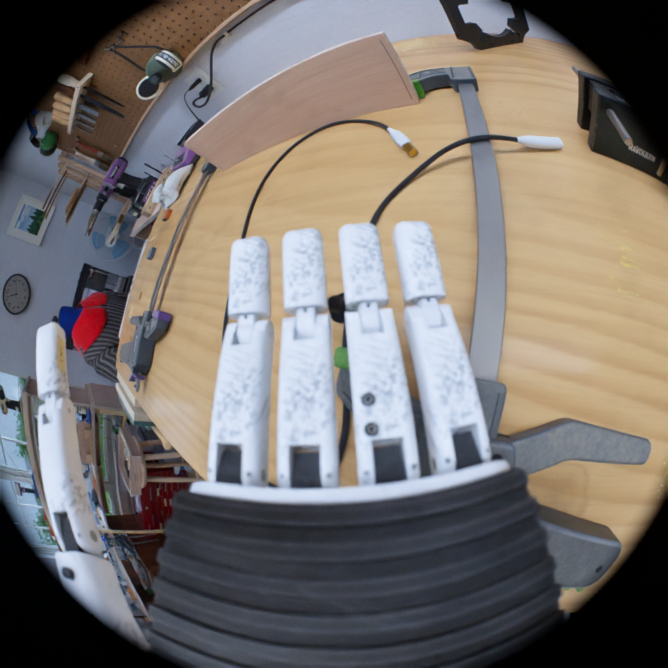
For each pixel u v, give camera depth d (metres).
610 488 0.058
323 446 0.057
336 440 0.063
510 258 0.126
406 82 0.159
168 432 0.283
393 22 0.195
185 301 0.312
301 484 0.053
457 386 0.062
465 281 0.139
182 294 0.323
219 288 0.269
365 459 0.055
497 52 0.135
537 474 0.092
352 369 0.069
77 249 1.028
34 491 0.482
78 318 0.600
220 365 0.073
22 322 0.702
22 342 0.706
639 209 0.064
